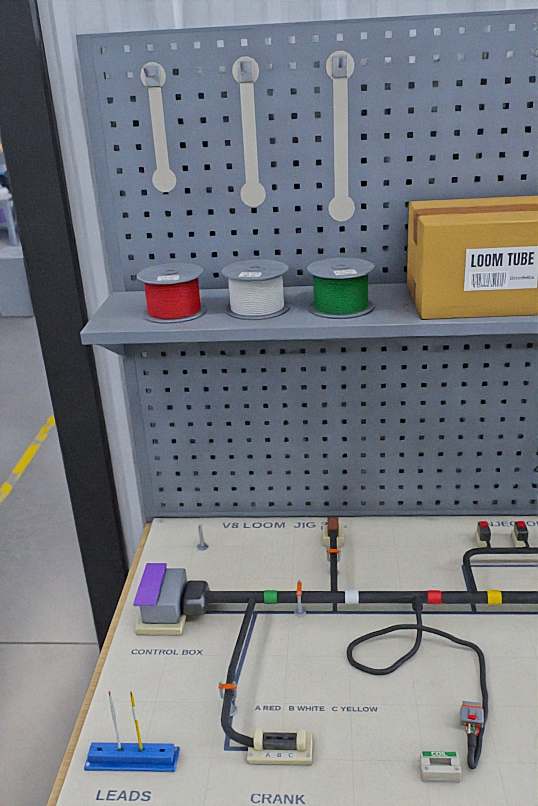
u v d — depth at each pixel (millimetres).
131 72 1329
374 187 1336
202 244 1399
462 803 1028
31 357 4964
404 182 1330
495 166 1309
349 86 1269
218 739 1140
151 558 1538
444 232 1170
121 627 1365
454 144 1298
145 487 1634
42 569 2993
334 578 1392
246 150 1322
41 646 2617
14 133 1368
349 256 1392
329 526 1528
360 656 1274
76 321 1516
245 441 1571
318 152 1317
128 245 1408
